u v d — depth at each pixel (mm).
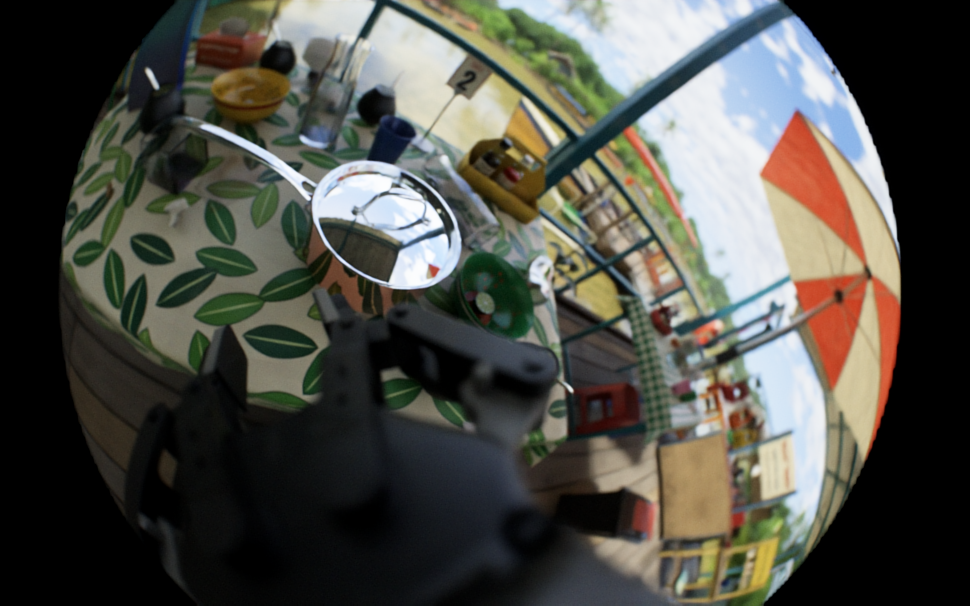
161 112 133
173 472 327
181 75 173
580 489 1374
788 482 890
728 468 1513
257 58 335
